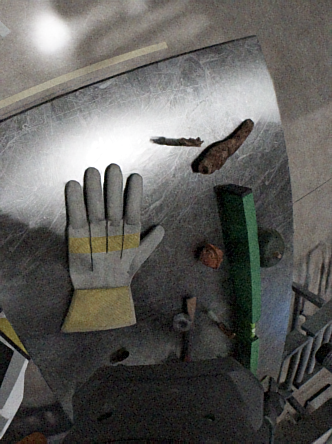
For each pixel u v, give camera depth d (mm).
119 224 358
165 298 408
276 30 905
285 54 939
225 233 377
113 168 342
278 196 358
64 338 427
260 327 435
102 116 334
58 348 433
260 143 336
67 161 351
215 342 440
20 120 337
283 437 551
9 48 1002
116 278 376
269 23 899
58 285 399
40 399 1526
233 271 396
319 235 1223
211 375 115
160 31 962
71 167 353
